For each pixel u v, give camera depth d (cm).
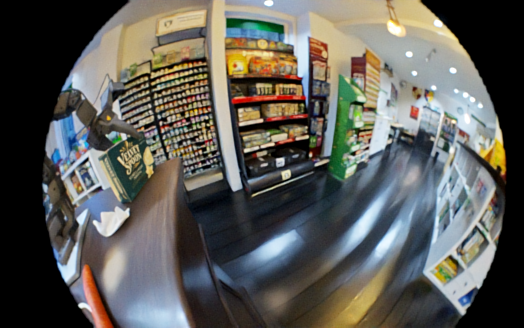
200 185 185.2
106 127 9.0
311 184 183.6
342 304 65.5
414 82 251.7
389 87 279.0
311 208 147.7
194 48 87.9
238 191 175.7
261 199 162.4
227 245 112.3
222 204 156.1
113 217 10.0
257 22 108.6
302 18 105.0
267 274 91.3
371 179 188.7
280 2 72.5
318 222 131.3
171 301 5.7
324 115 182.4
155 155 113.6
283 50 125.9
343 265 91.7
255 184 153.1
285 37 137.6
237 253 106.2
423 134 302.0
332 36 126.9
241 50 108.4
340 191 168.9
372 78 134.1
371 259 90.6
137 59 58.1
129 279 5.7
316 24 106.8
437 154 274.9
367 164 229.5
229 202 158.9
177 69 83.8
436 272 47.0
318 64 125.4
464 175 56.5
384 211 133.4
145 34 41.9
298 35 130.9
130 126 13.4
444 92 146.0
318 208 147.1
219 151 160.2
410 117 348.9
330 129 226.7
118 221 10.4
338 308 63.7
